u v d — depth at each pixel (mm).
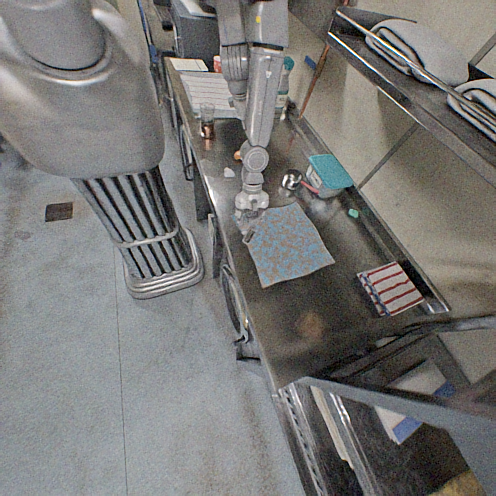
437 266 661
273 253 696
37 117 393
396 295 654
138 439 1058
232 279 913
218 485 1028
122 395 1133
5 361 1116
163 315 1371
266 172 901
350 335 604
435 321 702
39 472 947
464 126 367
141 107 451
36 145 435
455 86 484
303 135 1093
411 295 662
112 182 620
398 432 519
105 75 375
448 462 525
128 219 778
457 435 263
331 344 581
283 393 1126
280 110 1166
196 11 1283
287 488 1067
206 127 906
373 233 822
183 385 1203
